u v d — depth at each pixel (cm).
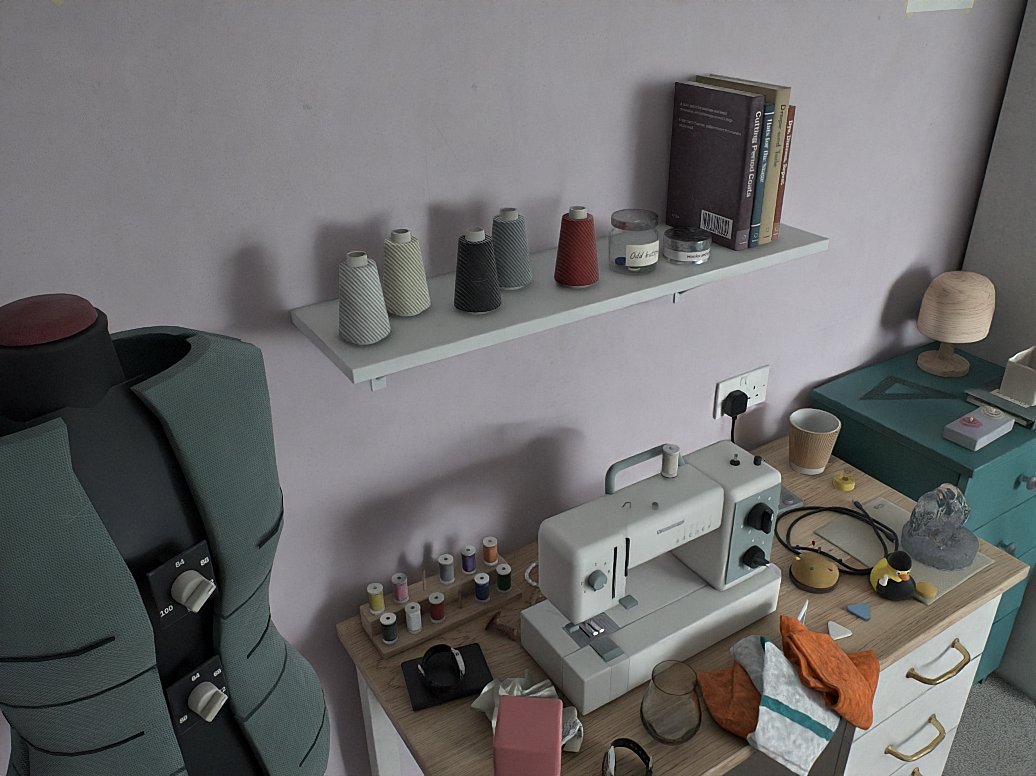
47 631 65.0
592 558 117.2
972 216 202.0
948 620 142.4
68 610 65.1
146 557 72.3
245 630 83.9
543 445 155.5
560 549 118.3
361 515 139.4
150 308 108.1
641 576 140.8
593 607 121.6
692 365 169.0
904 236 190.4
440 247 127.3
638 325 156.4
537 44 122.5
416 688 129.0
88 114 95.9
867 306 193.5
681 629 130.2
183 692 79.6
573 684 124.8
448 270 129.6
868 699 125.9
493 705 124.7
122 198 101.2
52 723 72.7
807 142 161.1
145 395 70.9
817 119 160.1
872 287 191.6
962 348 210.7
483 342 110.8
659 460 175.3
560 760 108.4
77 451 68.7
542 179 132.2
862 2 154.2
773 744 119.0
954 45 173.1
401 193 120.4
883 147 173.9
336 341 108.9
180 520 74.3
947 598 146.3
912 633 139.3
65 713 72.0
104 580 66.6
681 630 130.1
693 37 137.0
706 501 127.4
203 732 85.9
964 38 173.9
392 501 141.8
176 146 102.1
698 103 134.4
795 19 147.2
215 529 73.9
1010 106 185.8
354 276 103.4
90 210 99.9
